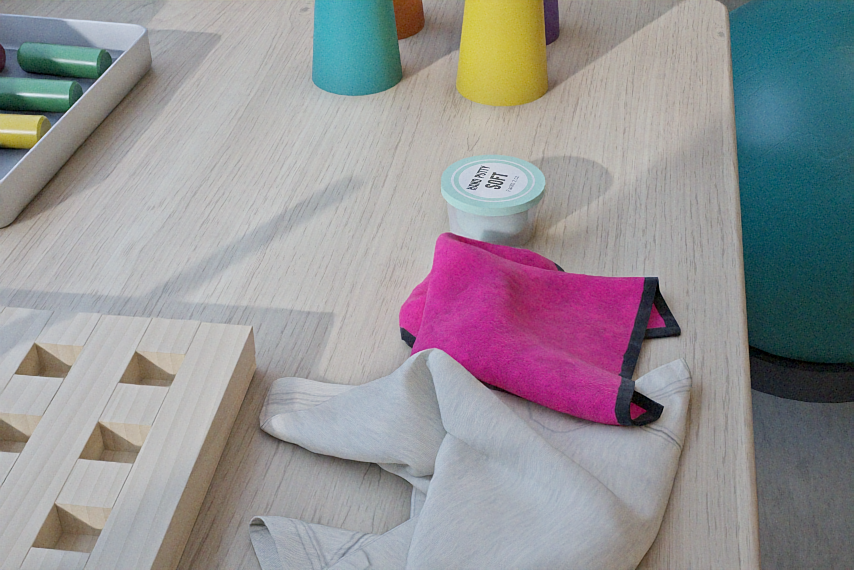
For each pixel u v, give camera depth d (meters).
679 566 0.583
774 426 1.755
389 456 0.614
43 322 0.696
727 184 0.867
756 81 1.590
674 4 1.128
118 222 0.836
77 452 0.608
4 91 0.944
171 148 0.919
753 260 1.609
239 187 0.872
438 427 0.627
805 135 1.540
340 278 0.779
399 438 0.617
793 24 1.610
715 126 0.937
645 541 0.579
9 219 0.829
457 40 1.070
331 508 0.617
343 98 0.982
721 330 0.731
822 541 1.577
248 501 0.621
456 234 0.819
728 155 0.901
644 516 0.587
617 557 0.559
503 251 0.765
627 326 0.726
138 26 1.018
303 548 0.580
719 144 0.914
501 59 0.949
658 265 0.787
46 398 0.642
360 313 0.749
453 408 0.616
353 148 0.916
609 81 1.001
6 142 0.898
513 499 0.588
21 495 0.585
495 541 0.562
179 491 0.586
